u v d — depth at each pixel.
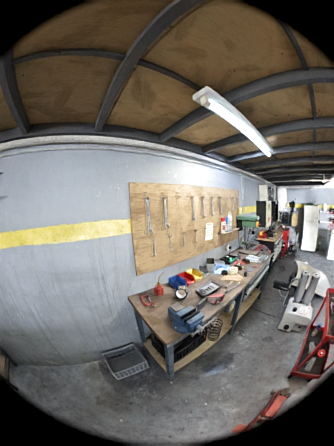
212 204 1.650
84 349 0.863
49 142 0.696
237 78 0.432
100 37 0.168
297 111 0.496
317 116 0.405
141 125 1.029
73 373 0.611
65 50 0.157
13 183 0.593
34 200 0.714
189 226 1.507
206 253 1.741
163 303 1.050
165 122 1.006
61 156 0.802
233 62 0.323
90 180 0.952
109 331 1.041
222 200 1.850
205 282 1.333
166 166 1.329
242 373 0.643
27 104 0.362
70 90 0.444
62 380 0.438
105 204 1.032
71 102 0.549
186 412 0.304
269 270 2.424
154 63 0.388
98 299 1.003
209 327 1.285
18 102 0.277
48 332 0.685
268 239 2.483
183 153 1.385
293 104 0.450
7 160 0.528
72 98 0.517
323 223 2.753
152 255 1.266
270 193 2.801
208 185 1.696
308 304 1.037
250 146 1.388
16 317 0.514
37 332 0.613
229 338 1.232
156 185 1.253
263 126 0.881
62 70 0.275
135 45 0.229
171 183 1.372
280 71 0.246
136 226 1.166
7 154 0.506
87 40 0.160
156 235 1.280
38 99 0.382
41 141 0.656
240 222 2.022
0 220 0.537
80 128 0.811
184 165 1.458
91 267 0.979
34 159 0.677
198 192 1.563
